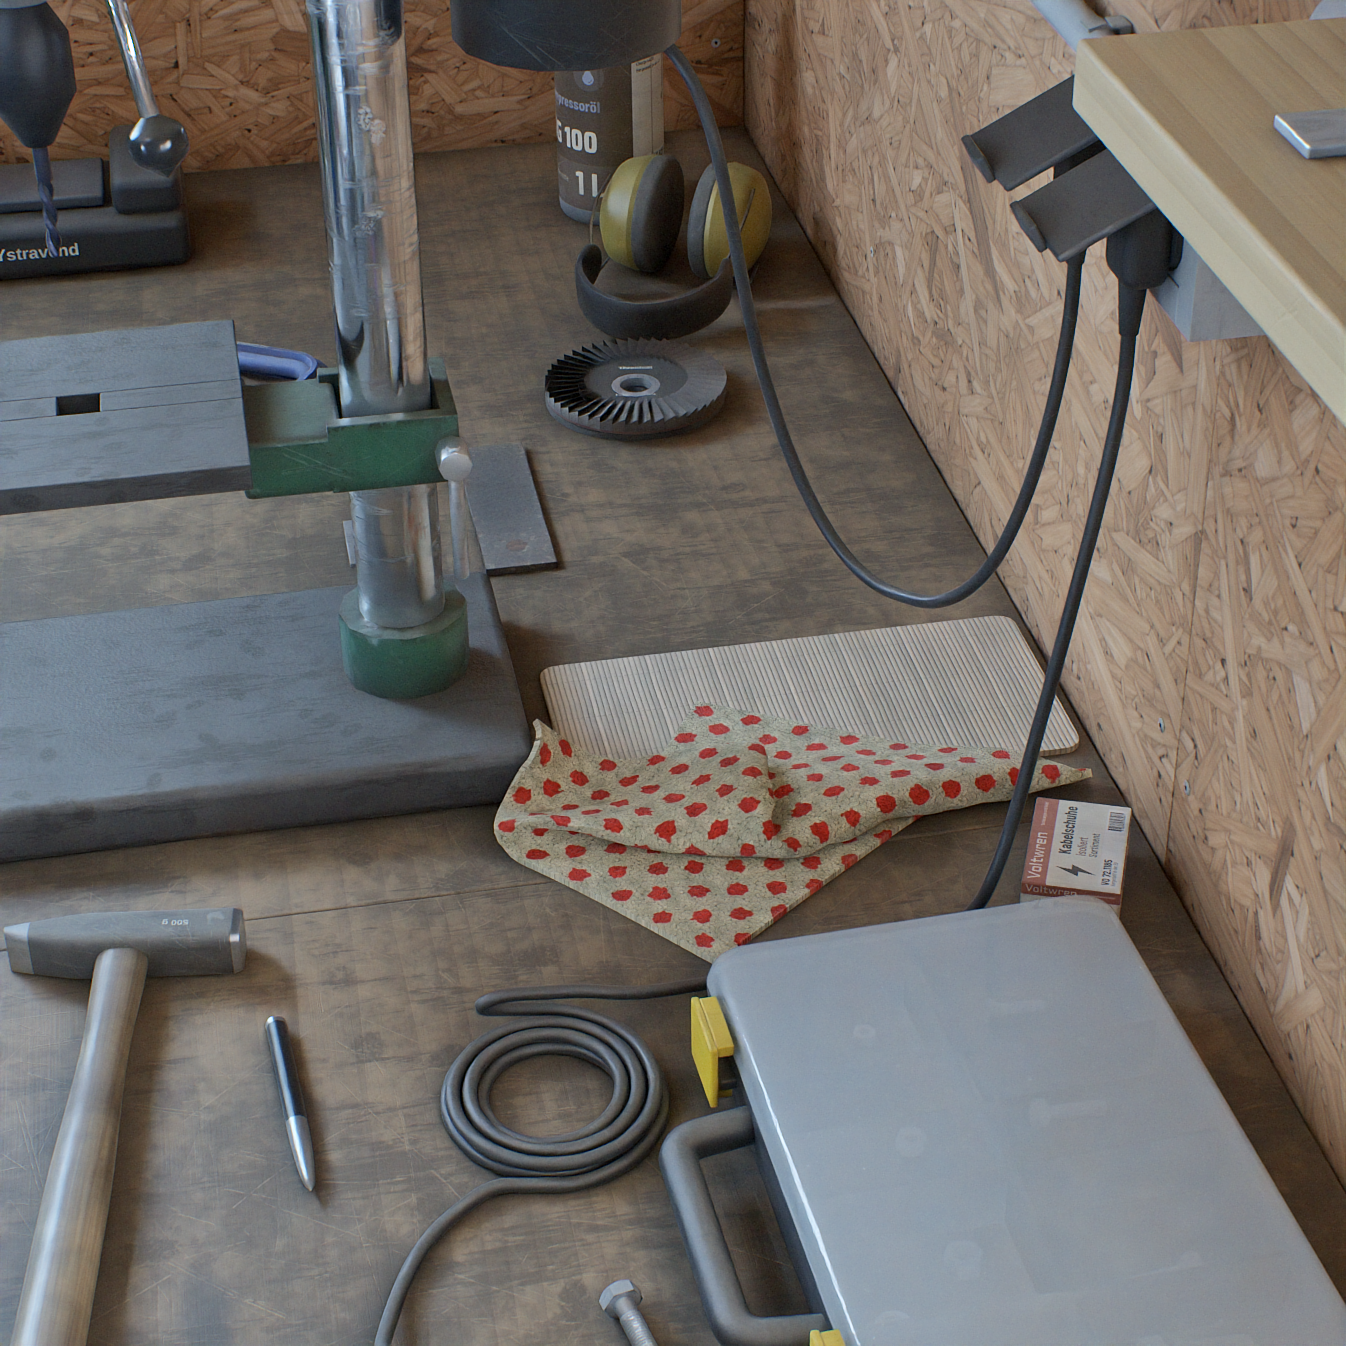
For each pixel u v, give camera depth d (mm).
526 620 1624
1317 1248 1178
